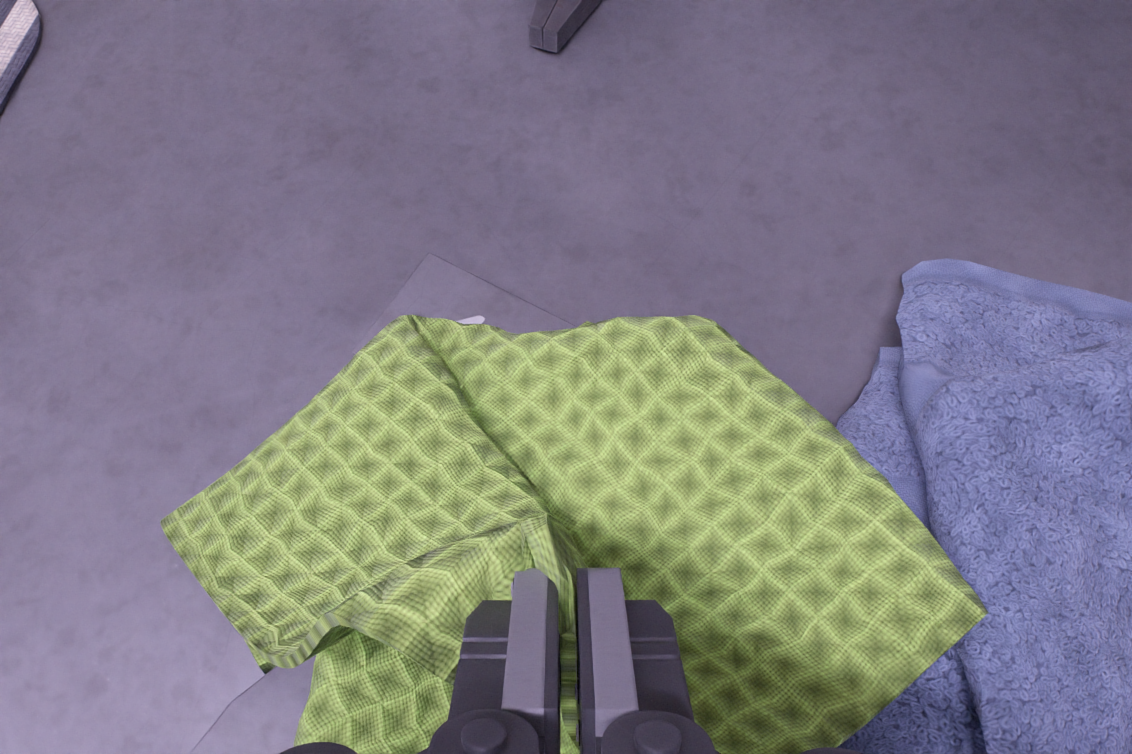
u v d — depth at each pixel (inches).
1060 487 7.52
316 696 7.63
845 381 9.51
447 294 9.87
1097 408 7.46
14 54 12.08
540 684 4.15
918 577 7.07
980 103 10.73
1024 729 6.97
